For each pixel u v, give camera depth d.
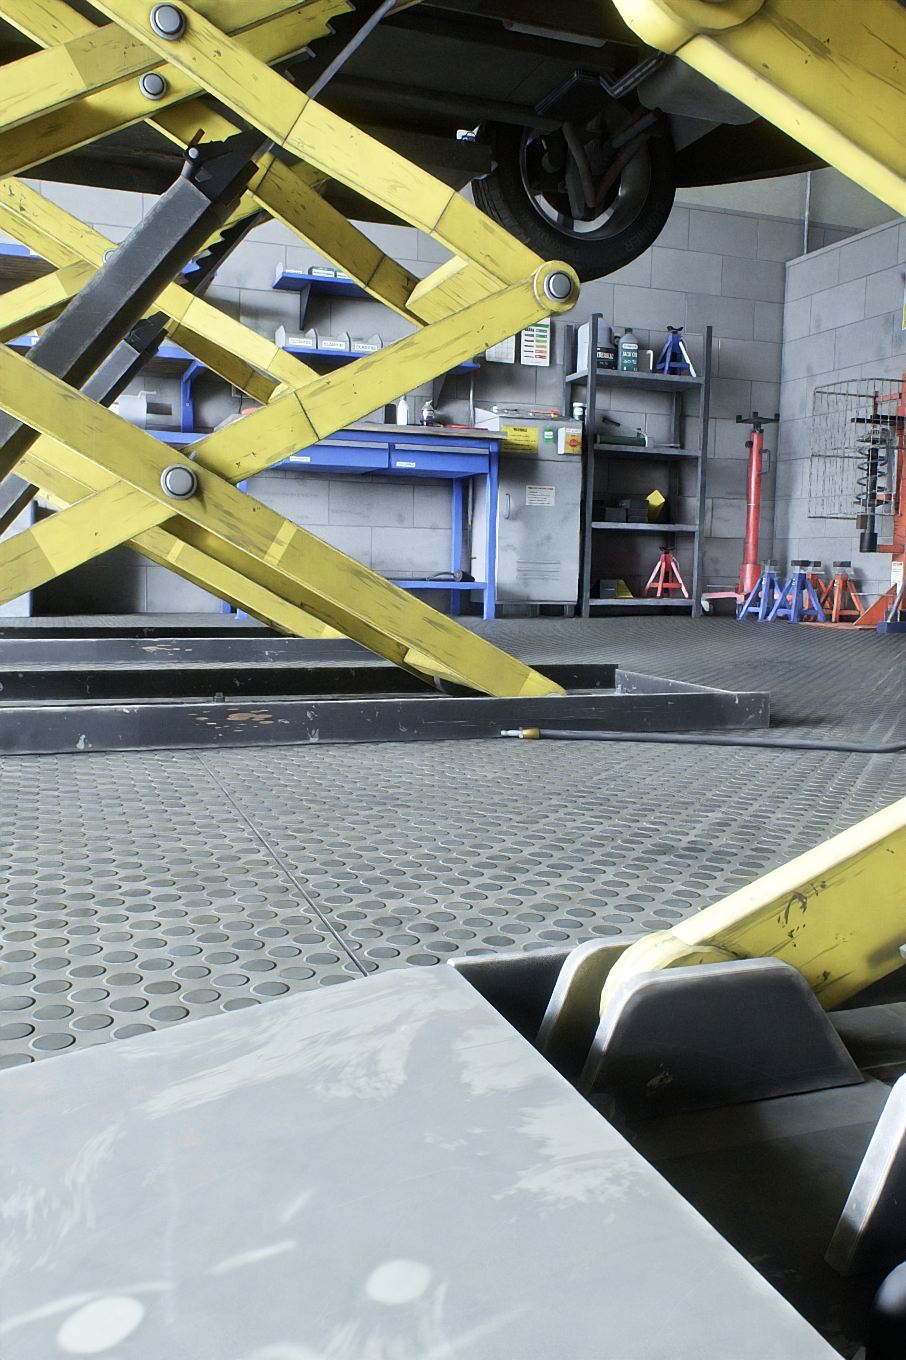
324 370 5.666
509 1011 0.577
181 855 0.997
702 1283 0.308
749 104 0.555
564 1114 0.401
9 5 1.731
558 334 6.076
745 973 0.527
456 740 1.684
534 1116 0.399
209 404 5.492
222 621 4.864
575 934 0.803
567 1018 0.552
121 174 3.185
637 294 6.211
